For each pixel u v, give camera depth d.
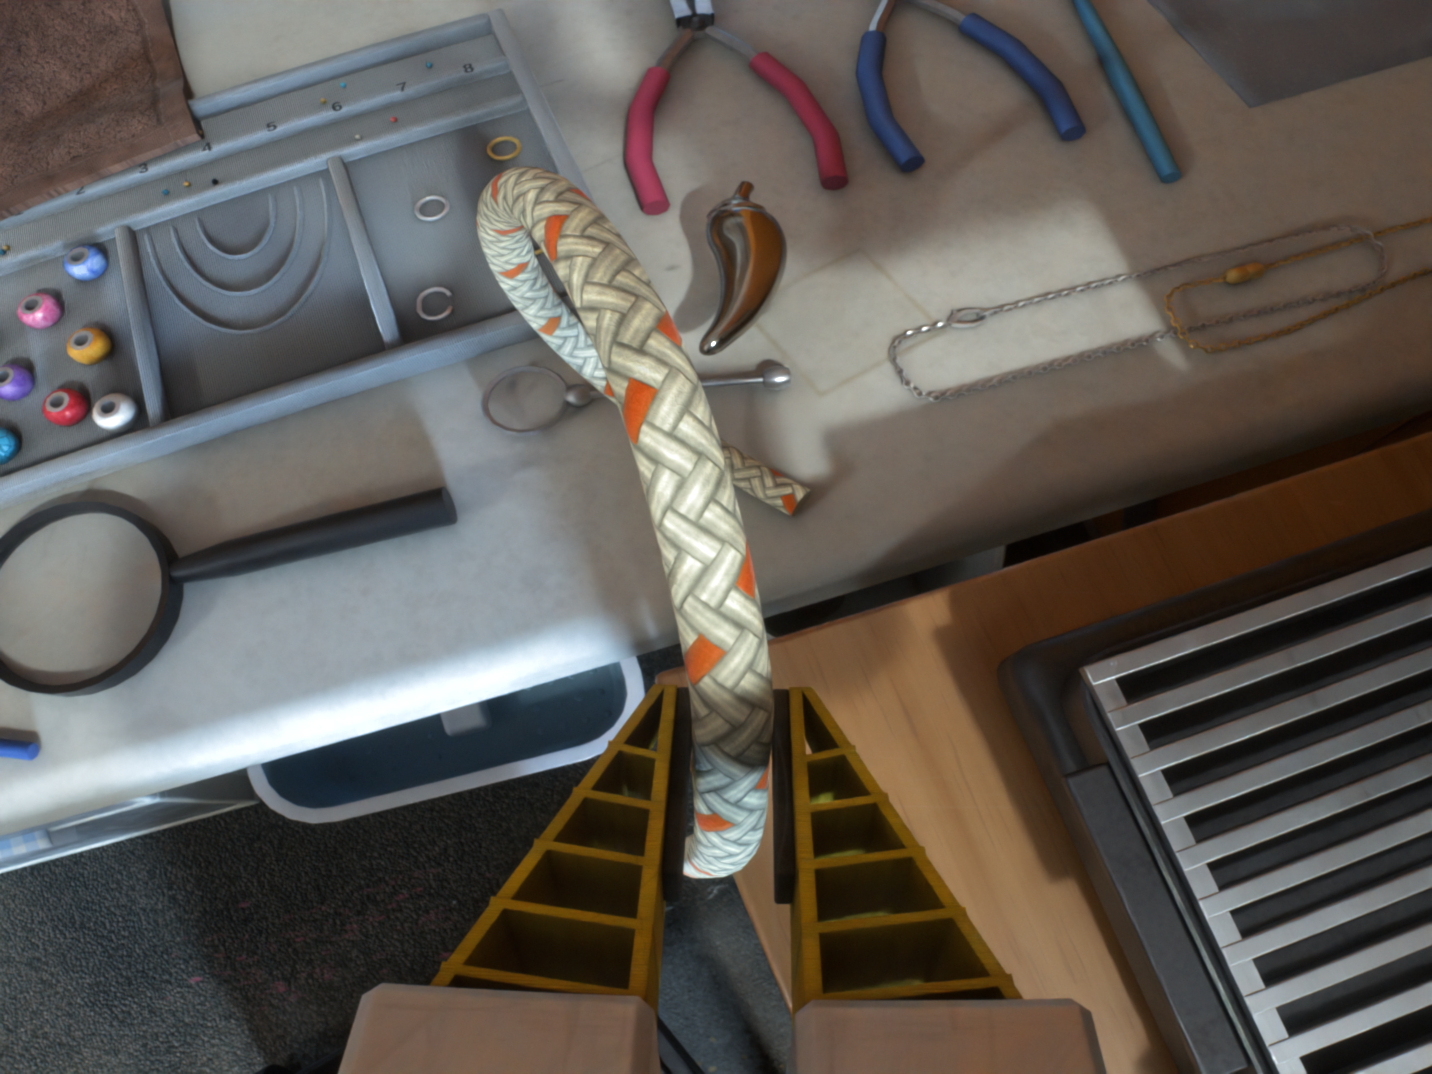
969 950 0.096
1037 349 0.304
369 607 0.285
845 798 0.125
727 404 0.302
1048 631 0.215
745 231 0.285
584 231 0.127
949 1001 0.087
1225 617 0.172
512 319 0.301
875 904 0.112
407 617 0.283
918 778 0.206
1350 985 0.162
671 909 0.937
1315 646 0.166
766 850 0.202
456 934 0.935
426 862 0.959
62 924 0.947
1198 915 0.168
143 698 0.278
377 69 0.348
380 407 0.306
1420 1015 0.160
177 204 0.324
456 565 0.288
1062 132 0.326
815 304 0.312
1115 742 0.165
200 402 0.304
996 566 0.758
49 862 0.969
